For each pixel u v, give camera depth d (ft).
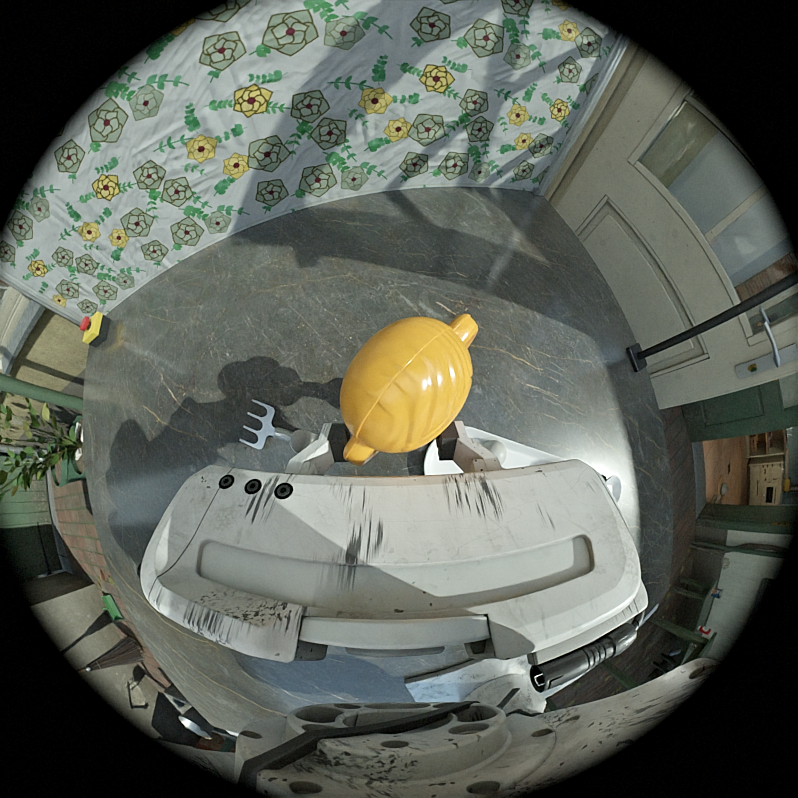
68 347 1.283
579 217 1.880
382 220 1.392
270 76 0.422
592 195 1.549
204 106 0.411
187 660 0.634
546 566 0.191
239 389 1.113
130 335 1.149
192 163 0.690
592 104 0.560
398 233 1.368
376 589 0.191
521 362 1.212
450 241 1.374
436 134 1.041
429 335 0.283
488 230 1.425
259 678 0.698
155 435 1.023
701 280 0.900
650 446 1.145
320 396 1.127
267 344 1.171
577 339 1.272
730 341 0.781
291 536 0.229
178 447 1.023
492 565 0.205
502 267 1.351
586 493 0.254
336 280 1.268
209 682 0.598
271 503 0.264
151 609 0.717
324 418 1.106
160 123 0.342
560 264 1.409
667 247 1.103
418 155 1.202
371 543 0.229
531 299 1.310
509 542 0.218
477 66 0.517
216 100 0.416
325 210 1.405
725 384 0.924
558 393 1.187
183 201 0.883
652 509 1.041
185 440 1.035
